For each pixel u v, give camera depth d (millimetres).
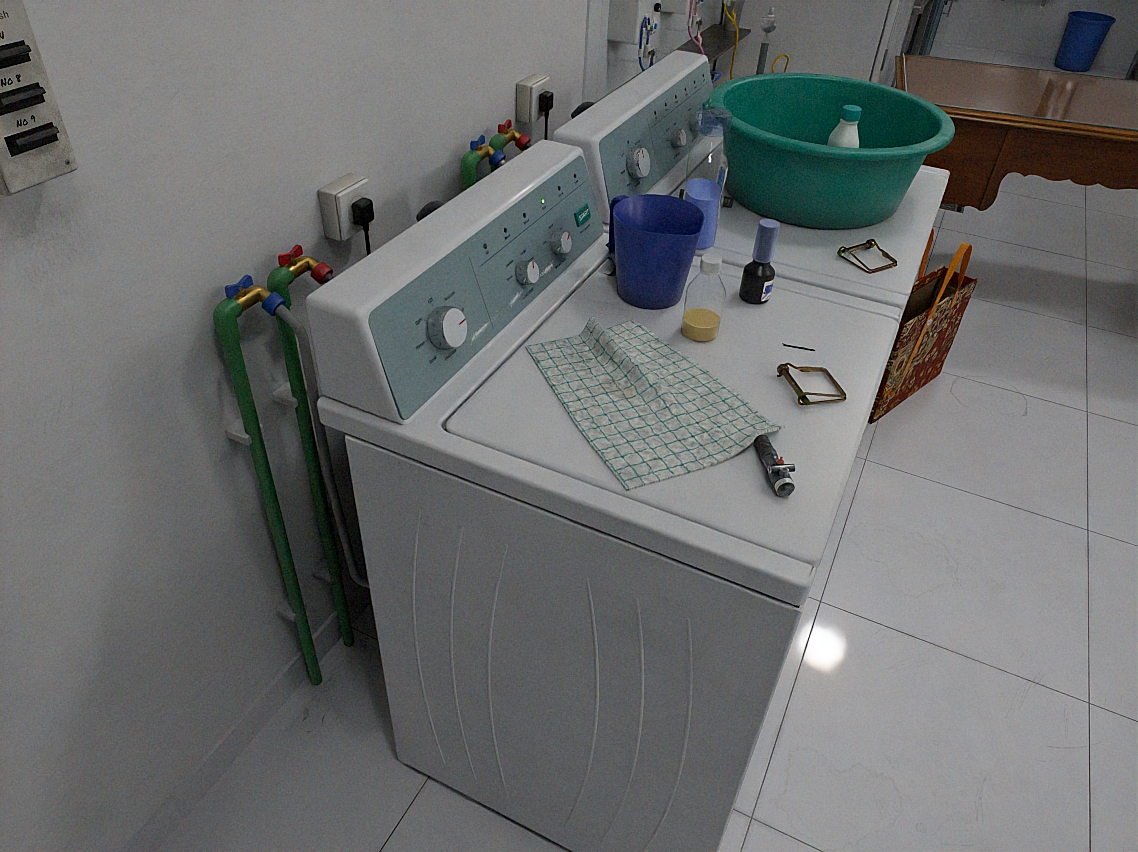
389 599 1343
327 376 1110
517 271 1306
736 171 1651
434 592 1270
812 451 1096
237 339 1258
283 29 1231
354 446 1151
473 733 1474
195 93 1126
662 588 1026
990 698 1887
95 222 1051
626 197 1367
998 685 1915
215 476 1398
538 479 1033
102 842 1427
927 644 1997
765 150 1552
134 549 1284
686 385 1192
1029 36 6185
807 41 3007
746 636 1005
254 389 1419
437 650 1366
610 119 1595
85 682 1278
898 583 2143
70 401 1099
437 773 1640
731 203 1667
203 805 1629
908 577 2160
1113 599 2129
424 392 1131
